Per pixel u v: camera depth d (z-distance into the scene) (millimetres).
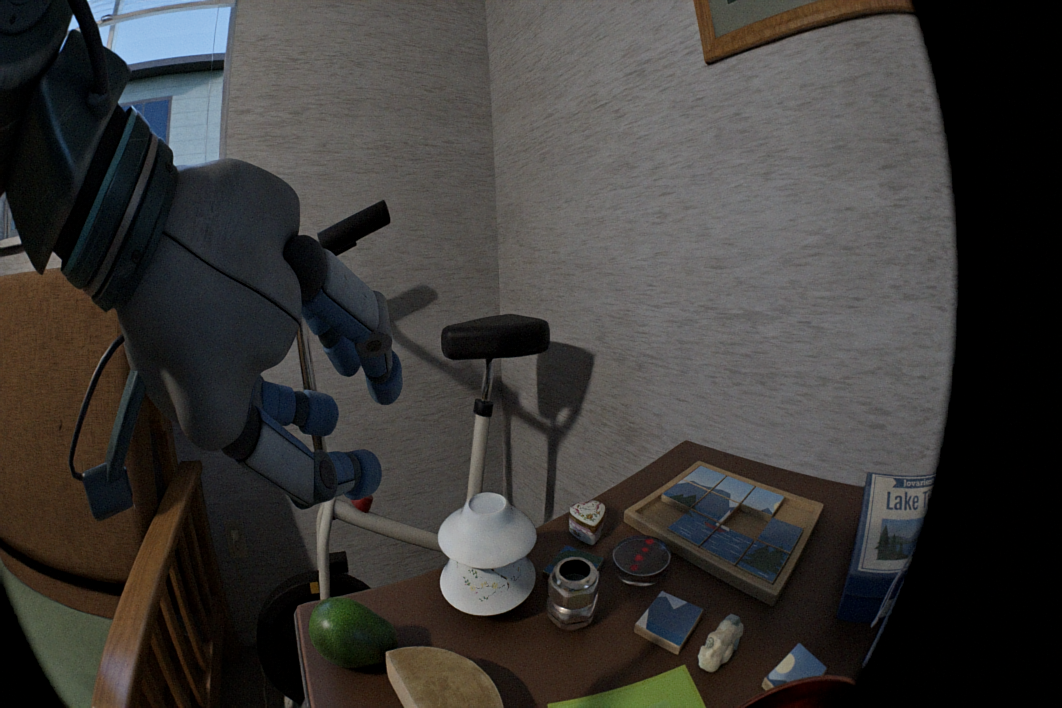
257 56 1071
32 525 416
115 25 888
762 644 212
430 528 1331
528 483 1304
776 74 491
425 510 1323
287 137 1124
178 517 685
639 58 801
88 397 109
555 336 1160
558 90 1084
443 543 372
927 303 209
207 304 121
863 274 360
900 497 166
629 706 223
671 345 774
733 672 205
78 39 73
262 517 1078
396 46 1274
